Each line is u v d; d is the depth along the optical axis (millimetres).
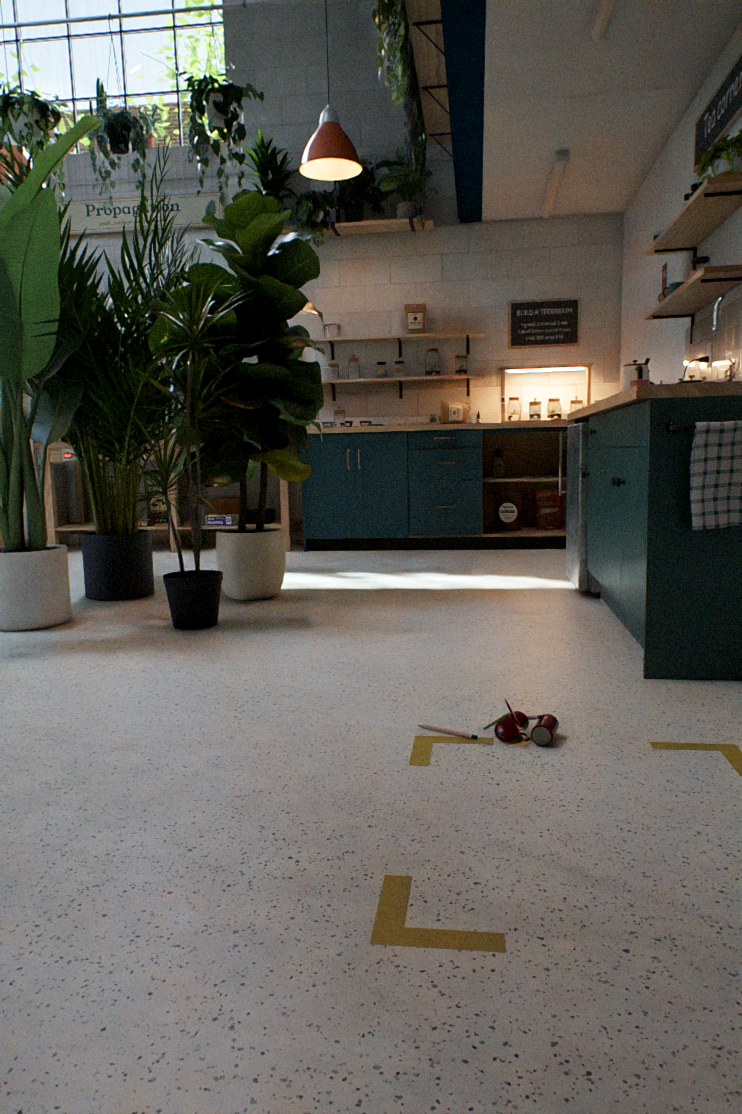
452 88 3950
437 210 6266
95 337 3912
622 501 2935
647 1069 970
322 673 2723
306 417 3977
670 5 3285
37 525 3592
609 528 3228
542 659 2838
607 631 3248
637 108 4254
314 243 6121
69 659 3001
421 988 1119
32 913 1329
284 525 6150
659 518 2502
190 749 2046
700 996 1094
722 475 2396
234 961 1188
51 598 3565
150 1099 942
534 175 5225
